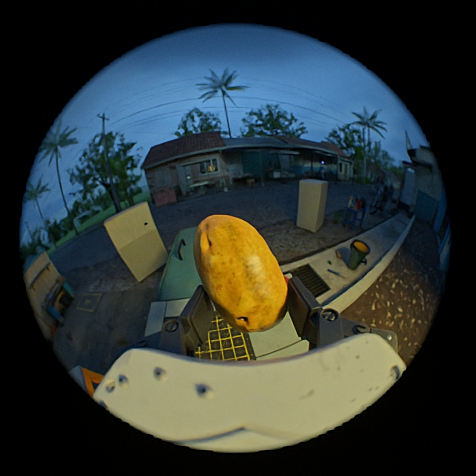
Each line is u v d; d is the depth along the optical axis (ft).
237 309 0.221
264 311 0.220
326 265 3.508
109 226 3.131
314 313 0.173
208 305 0.292
